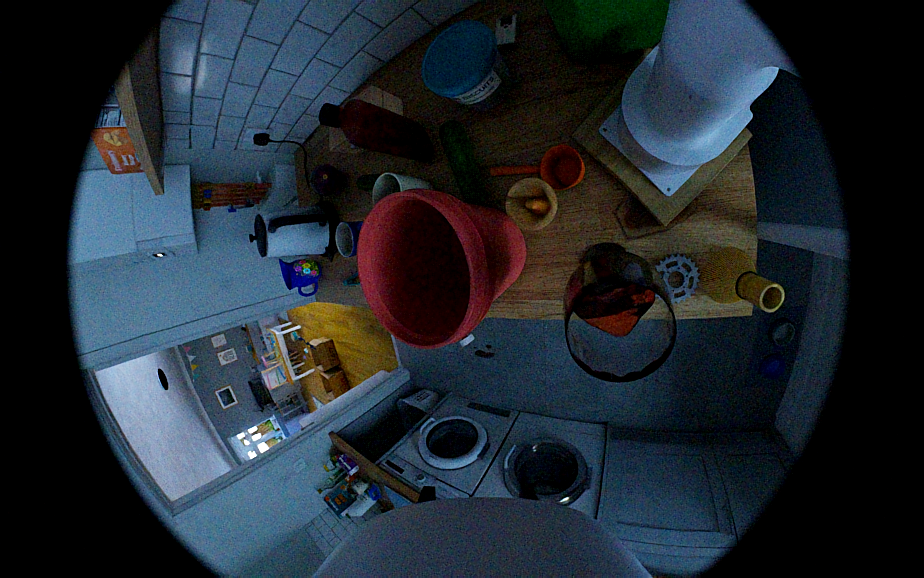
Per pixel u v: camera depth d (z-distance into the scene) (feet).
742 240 0.629
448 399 5.748
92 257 0.845
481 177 1.206
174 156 1.447
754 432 2.084
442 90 0.915
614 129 0.801
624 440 3.386
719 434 2.501
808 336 1.495
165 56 0.543
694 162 0.521
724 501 1.332
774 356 1.918
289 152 2.423
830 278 1.159
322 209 2.030
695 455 2.303
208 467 6.055
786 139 0.939
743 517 1.017
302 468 3.663
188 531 1.382
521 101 1.040
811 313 1.482
